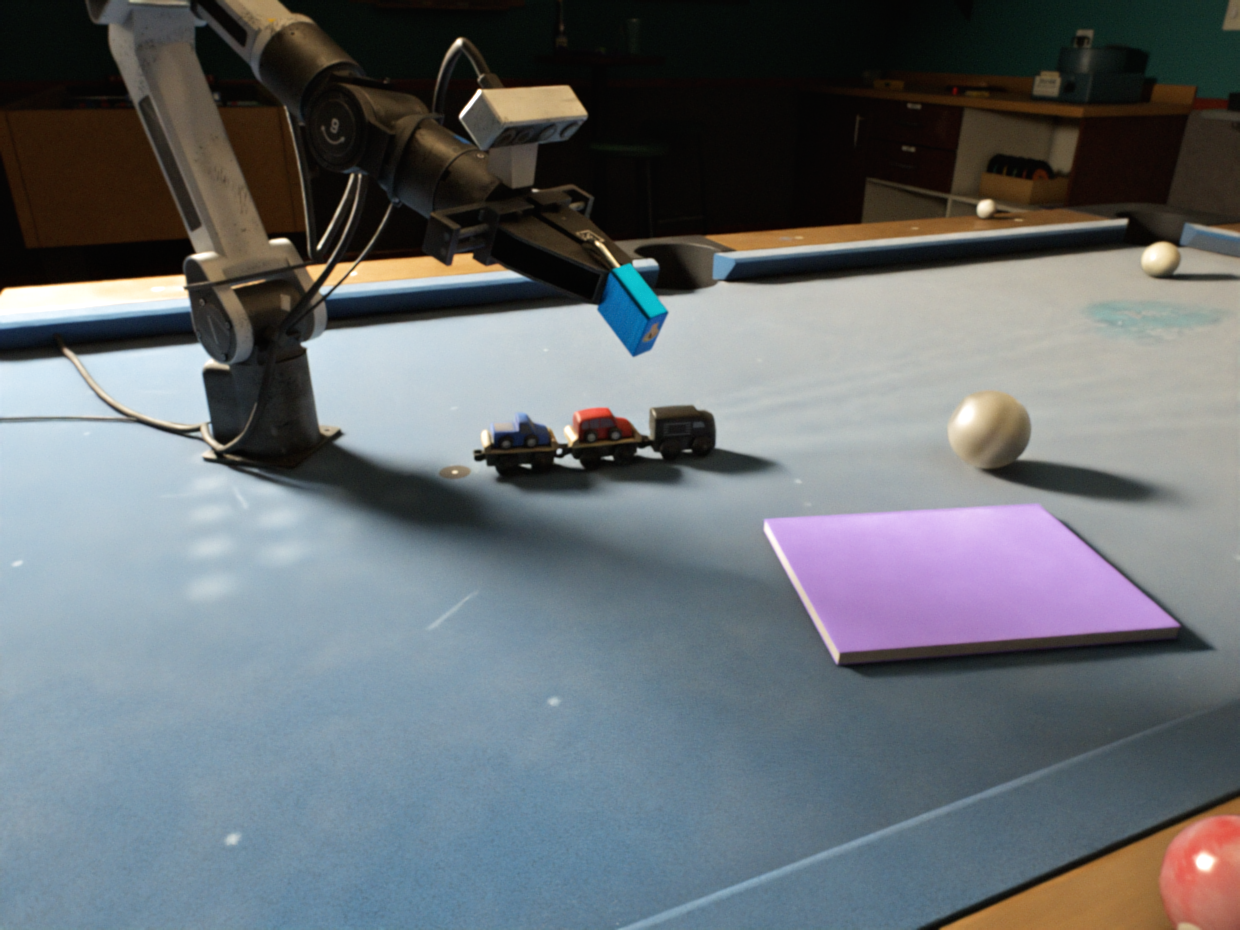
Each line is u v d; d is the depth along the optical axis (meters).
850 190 4.724
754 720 0.509
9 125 2.394
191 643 0.567
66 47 3.675
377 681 0.536
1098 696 0.531
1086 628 0.575
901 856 0.373
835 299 1.345
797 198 5.174
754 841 0.432
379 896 0.402
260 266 0.772
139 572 0.641
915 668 0.553
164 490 0.757
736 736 0.497
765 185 5.196
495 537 0.692
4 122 2.387
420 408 0.930
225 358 0.757
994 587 0.617
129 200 2.569
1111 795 0.405
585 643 0.572
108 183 2.533
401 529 0.702
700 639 0.577
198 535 0.689
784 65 4.955
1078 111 3.391
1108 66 3.573
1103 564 0.646
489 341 1.139
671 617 0.599
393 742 0.490
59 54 3.675
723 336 1.170
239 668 0.545
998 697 0.529
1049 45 4.162
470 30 4.254
